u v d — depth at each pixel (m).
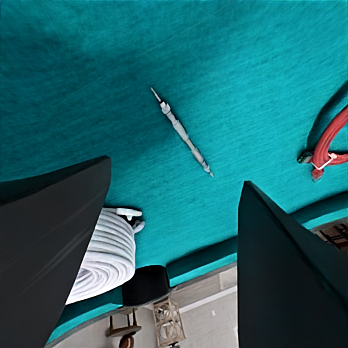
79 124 0.153
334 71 0.192
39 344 0.058
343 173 0.367
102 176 0.075
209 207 0.309
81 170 0.061
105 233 0.205
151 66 0.139
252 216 0.061
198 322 5.209
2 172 0.164
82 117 0.150
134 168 0.204
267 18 0.140
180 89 0.158
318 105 0.218
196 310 5.379
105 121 0.158
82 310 0.401
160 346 3.328
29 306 0.050
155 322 3.559
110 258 0.199
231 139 0.216
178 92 0.159
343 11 0.159
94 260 0.203
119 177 0.207
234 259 0.416
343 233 3.345
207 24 0.130
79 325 0.431
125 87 0.144
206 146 0.212
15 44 0.115
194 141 0.202
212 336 4.976
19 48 0.116
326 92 0.207
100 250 0.195
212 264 0.397
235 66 0.157
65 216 0.057
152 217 0.281
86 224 0.069
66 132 0.155
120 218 0.236
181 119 0.178
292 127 0.231
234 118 0.196
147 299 0.462
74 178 0.058
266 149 0.247
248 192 0.068
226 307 5.264
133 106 0.156
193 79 0.155
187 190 0.259
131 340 2.198
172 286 0.424
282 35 0.151
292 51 0.163
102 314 0.429
